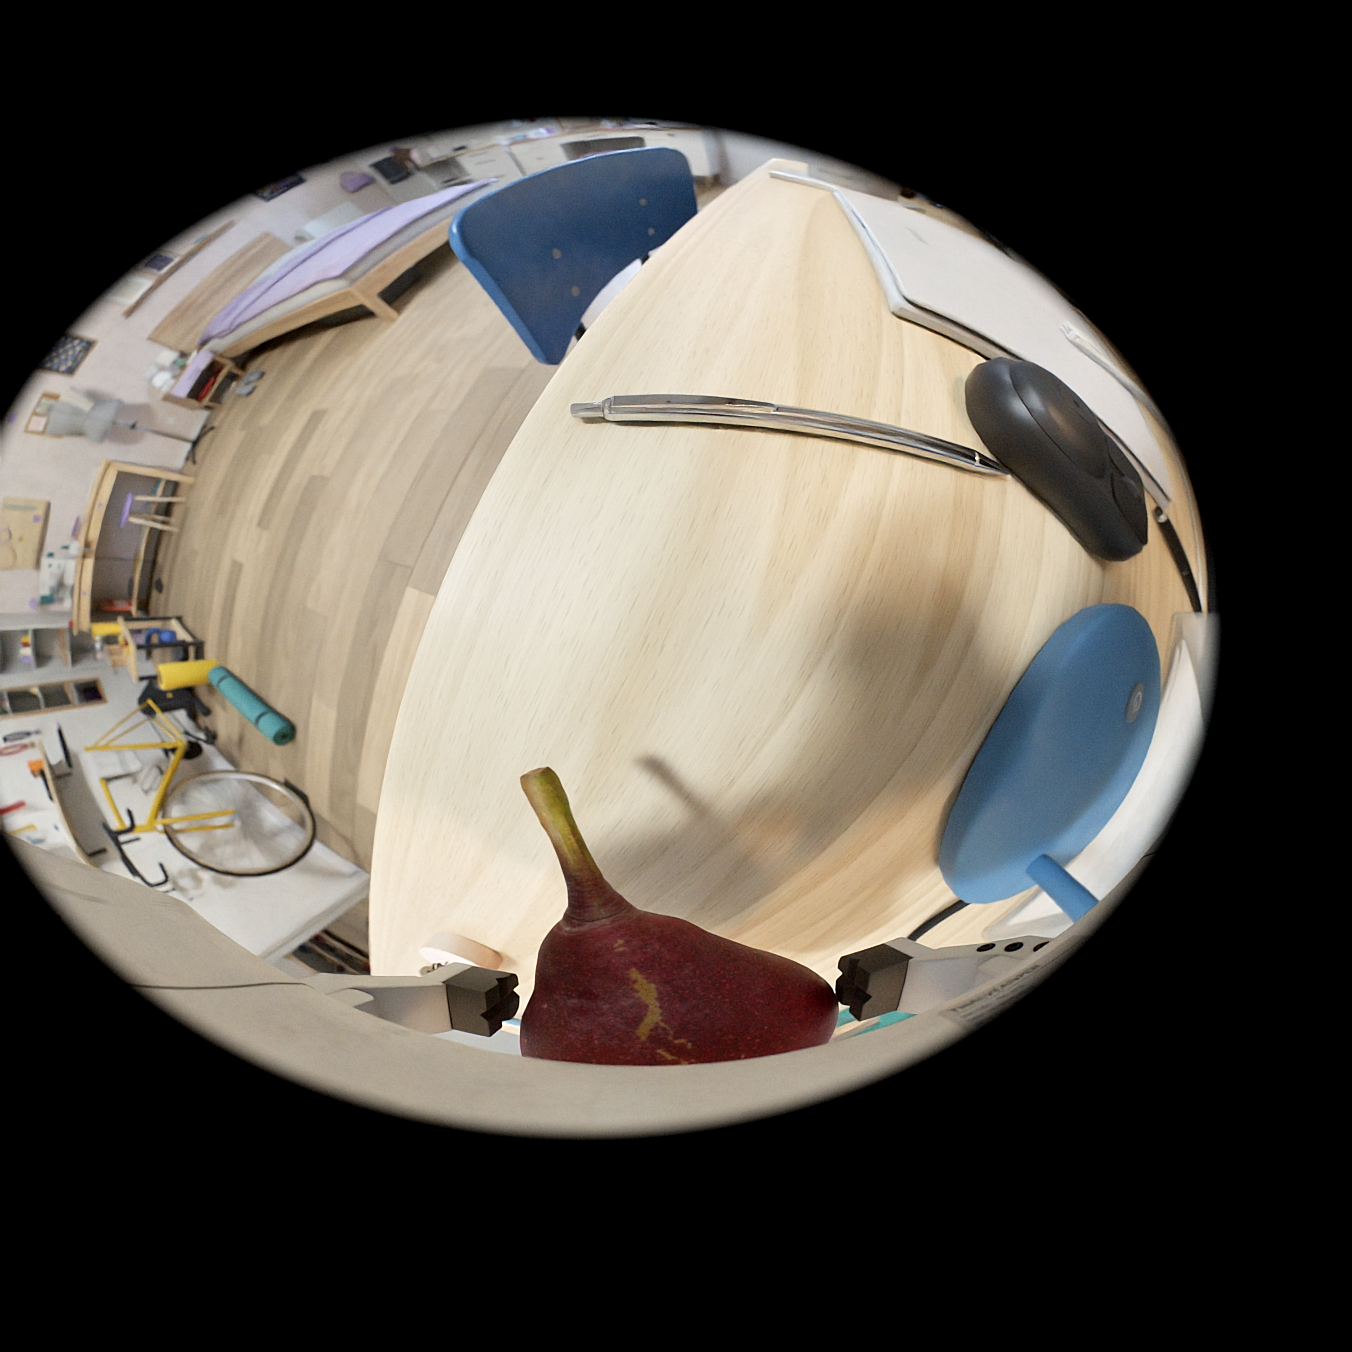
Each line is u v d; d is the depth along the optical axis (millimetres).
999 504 63
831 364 72
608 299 778
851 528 78
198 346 889
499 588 100
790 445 80
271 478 1138
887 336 64
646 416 83
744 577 86
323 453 1051
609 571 93
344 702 1055
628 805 95
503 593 100
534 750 101
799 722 84
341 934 1383
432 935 121
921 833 73
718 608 88
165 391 869
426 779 111
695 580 88
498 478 99
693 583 89
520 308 137
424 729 109
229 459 1267
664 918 51
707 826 90
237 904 608
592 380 91
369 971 1200
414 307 960
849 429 69
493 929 113
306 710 1112
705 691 89
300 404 1108
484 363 886
